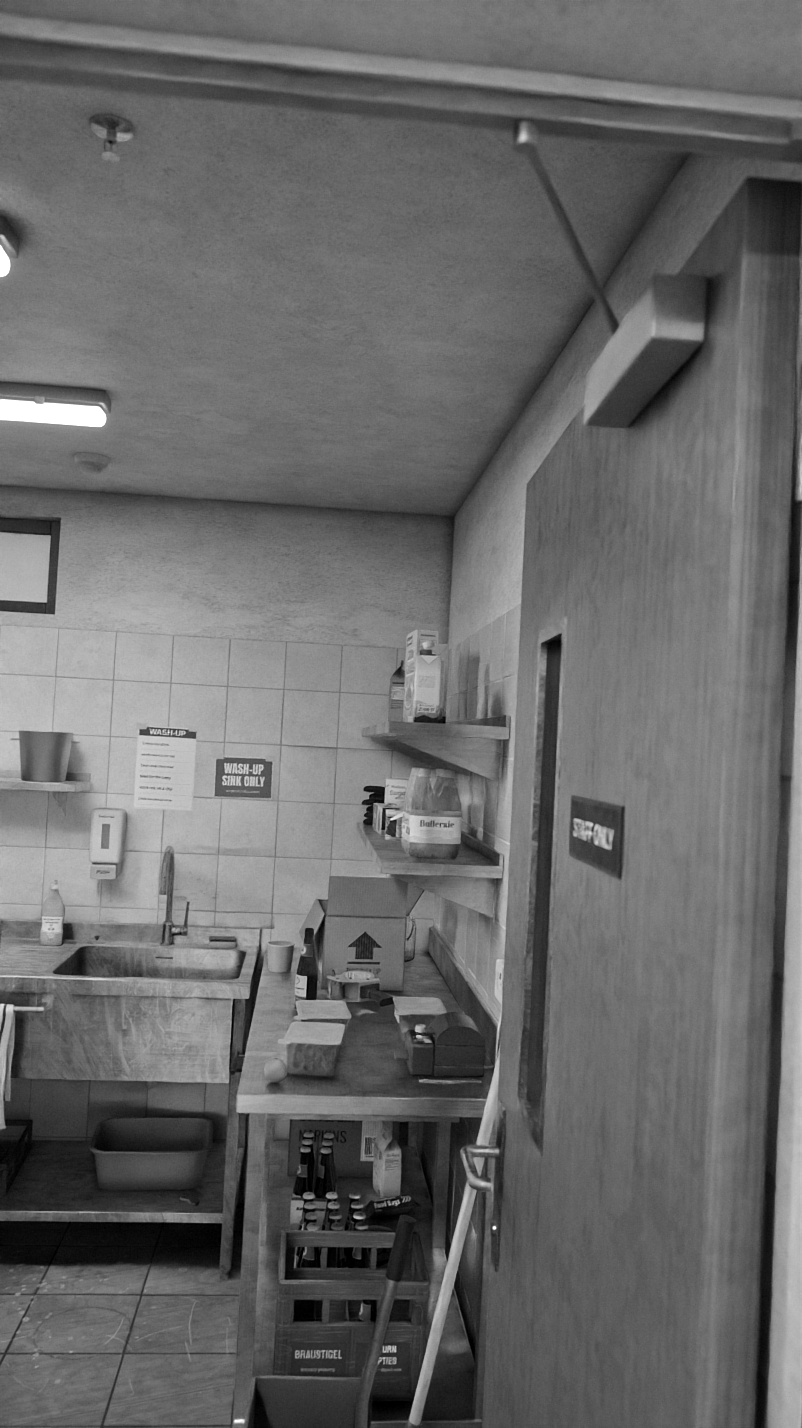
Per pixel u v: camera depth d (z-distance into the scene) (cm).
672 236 159.1
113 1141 364.0
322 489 366.6
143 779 386.3
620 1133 99.8
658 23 64.3
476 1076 242.4
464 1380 242.8
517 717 170.5
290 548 394.0
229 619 391.3
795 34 64.6
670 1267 83.9
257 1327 260.4
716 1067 77.6
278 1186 343.6
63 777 370.0
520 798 163.8
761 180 79.7
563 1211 121.1
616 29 65.0
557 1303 121.7
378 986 310.5
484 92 69.5
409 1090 232.2
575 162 157.0
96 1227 357.0
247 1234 225.7
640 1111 93.9
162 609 389.3
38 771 363.6
